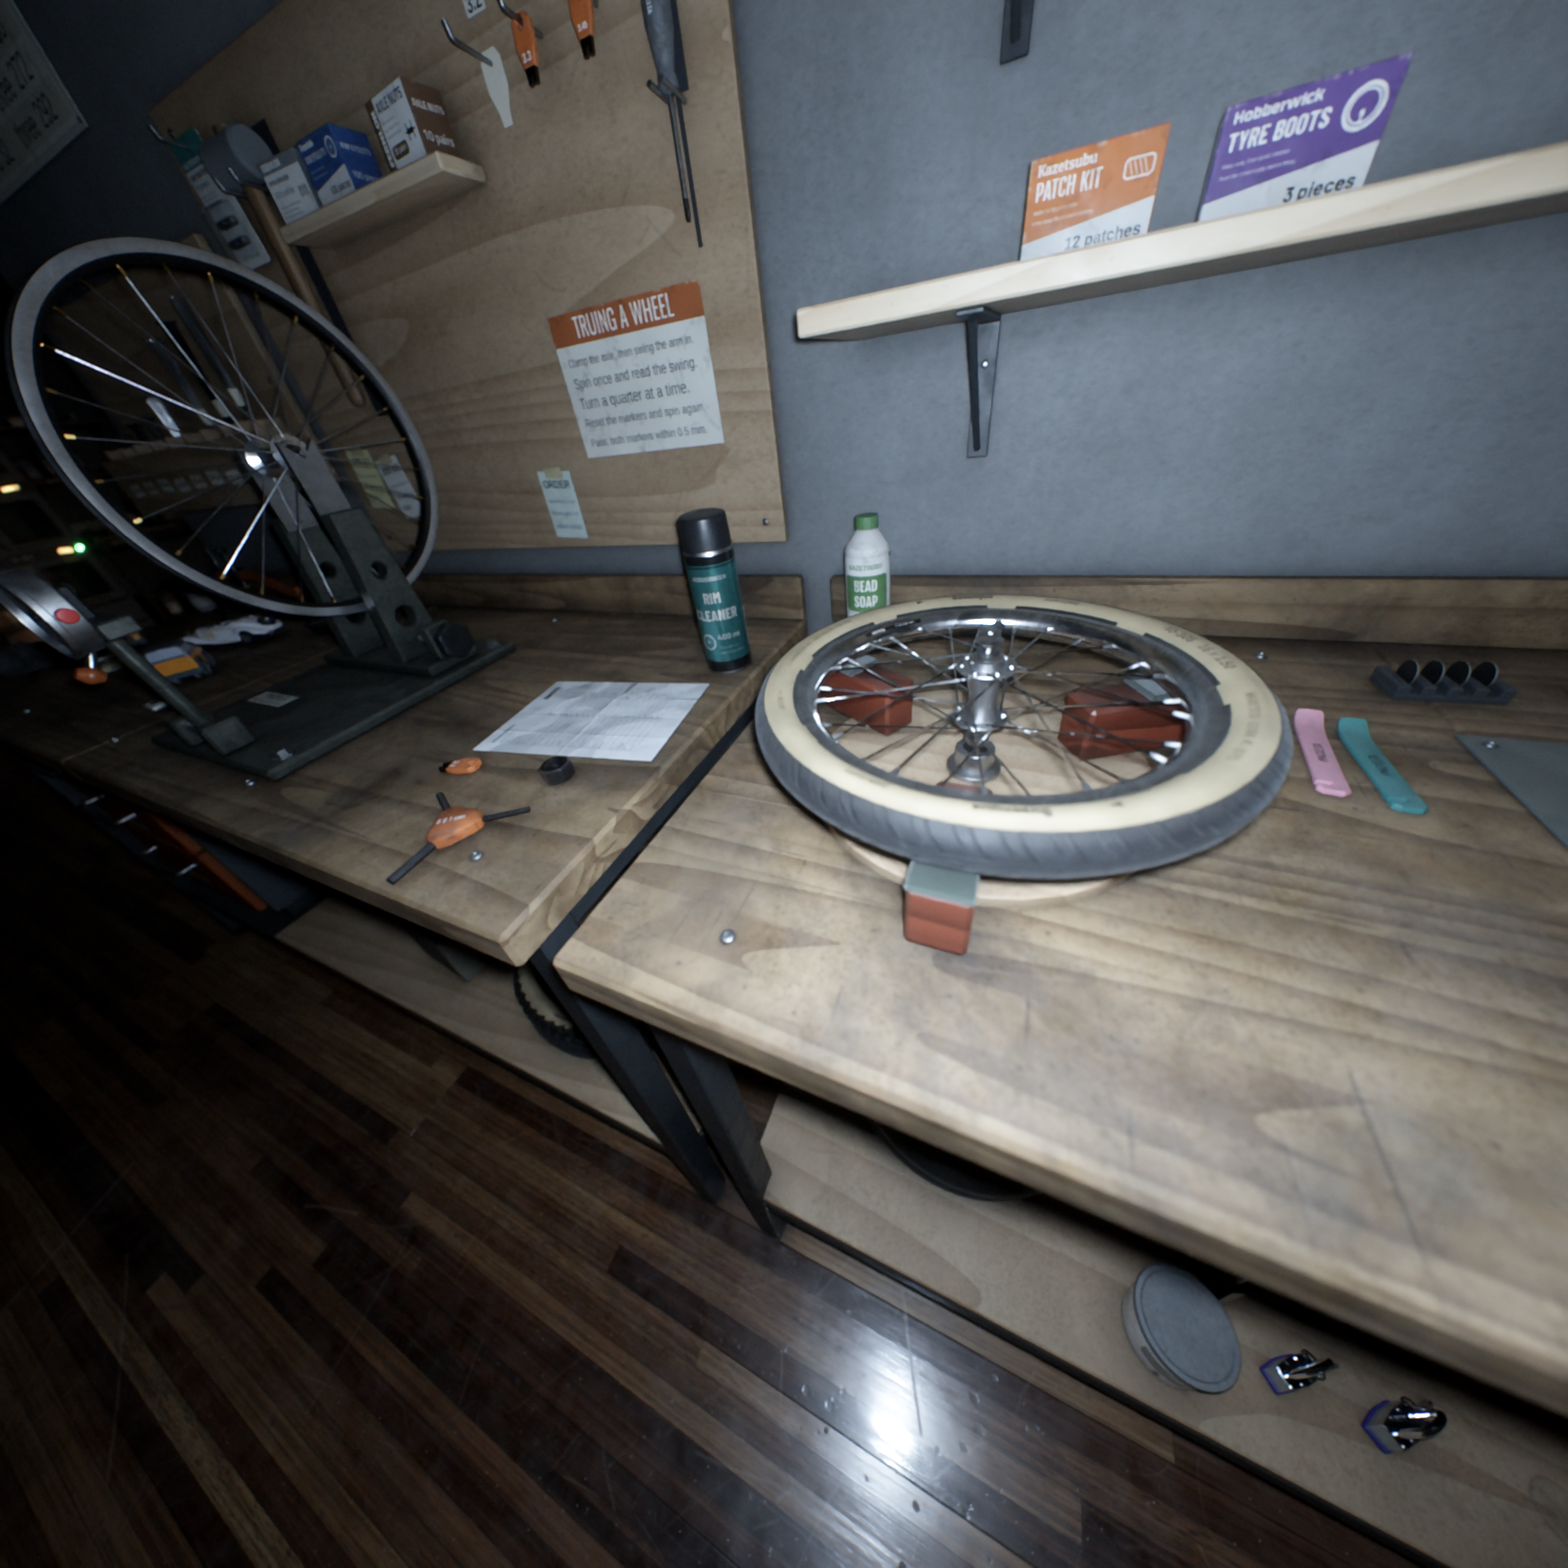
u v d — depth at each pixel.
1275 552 0.572
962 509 0.669
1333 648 0.572
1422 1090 0.245
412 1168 1.036
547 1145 1.040
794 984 0.328
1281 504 0.547
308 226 0.712
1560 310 0.416
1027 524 0.650
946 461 0.645
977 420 0.568
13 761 2.943
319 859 0.489
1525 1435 0.513
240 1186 1.048
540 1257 0.901
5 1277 0.972
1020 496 0.636
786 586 0.811
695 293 0.633
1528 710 0.451
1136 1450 0.671
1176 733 0.444
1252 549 0.578
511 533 0.982
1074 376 0.553
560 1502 0.693
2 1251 1.007
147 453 1.172
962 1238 0.678
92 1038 1.377
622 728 0.621
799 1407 0.733
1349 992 0.284
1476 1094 0.241
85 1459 0.776
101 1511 0.735
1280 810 0.394
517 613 1.069
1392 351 0.461
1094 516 0.618
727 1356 0.781
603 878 0.516
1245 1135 0.239
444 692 0.779
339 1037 1.290
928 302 0.418
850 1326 0.790
